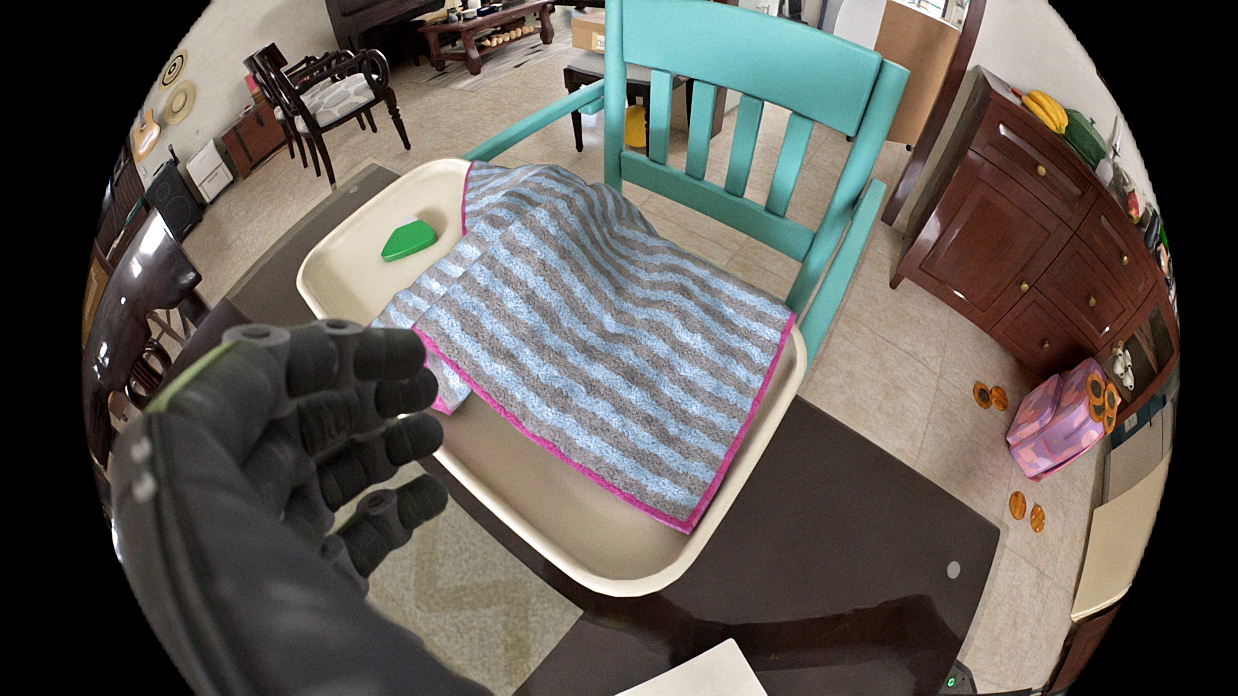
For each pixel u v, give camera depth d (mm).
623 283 248
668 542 190
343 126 2206
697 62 377
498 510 187
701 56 368
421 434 109
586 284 226
